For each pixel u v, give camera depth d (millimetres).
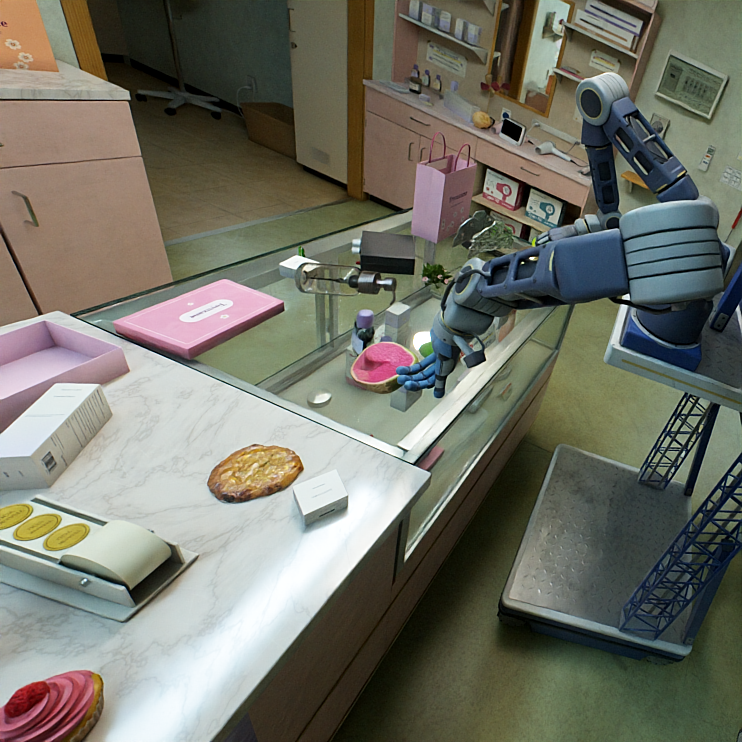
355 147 2740
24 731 322
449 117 2547
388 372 724
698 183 2878
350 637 741
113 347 588
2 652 377
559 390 2155
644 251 369
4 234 1182
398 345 769
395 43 2614
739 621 1540
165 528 486
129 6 3059
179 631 427
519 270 494
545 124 2854
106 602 419
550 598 1211
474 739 1049
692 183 967
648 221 364
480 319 593
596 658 1282
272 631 451
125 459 524
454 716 1068
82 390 515
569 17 2537
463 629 1217
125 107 1299
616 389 2330
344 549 534
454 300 564
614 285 398
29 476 460
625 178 2759
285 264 869
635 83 2534
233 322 714
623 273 393
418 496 639
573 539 1376
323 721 802
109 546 403
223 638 434
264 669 427
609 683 1244
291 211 2527
